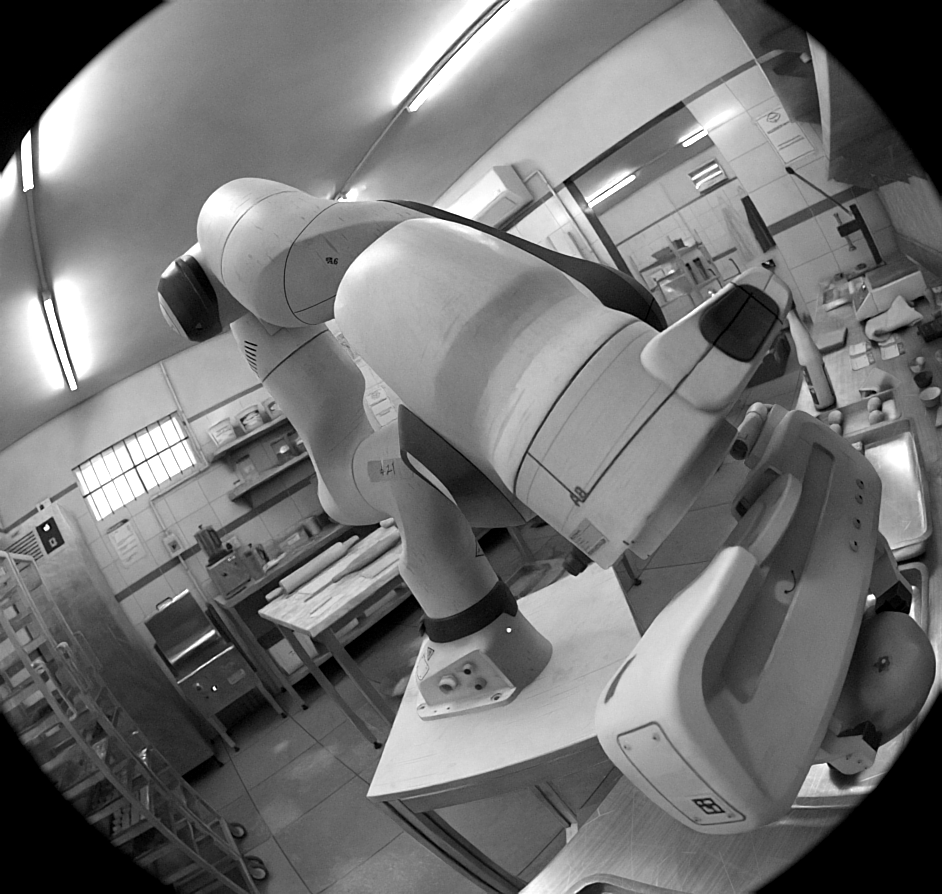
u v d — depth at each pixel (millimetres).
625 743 115
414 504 568
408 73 1686
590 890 220
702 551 2189
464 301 176
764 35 629
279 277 324
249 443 3529
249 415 3362
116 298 2020
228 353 3573
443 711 622
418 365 188
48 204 1049
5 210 865
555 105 2453
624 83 2095
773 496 157
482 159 3007
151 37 728
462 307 176
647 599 2100
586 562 188
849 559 143
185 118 1214
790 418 196
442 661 623
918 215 826
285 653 2823
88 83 714
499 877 529
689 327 153
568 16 1572
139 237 1712
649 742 106
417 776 506
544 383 161
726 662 116
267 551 3390
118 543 2733
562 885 250
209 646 2943
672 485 142
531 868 952
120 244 1646
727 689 108
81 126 861
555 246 3002
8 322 1381
